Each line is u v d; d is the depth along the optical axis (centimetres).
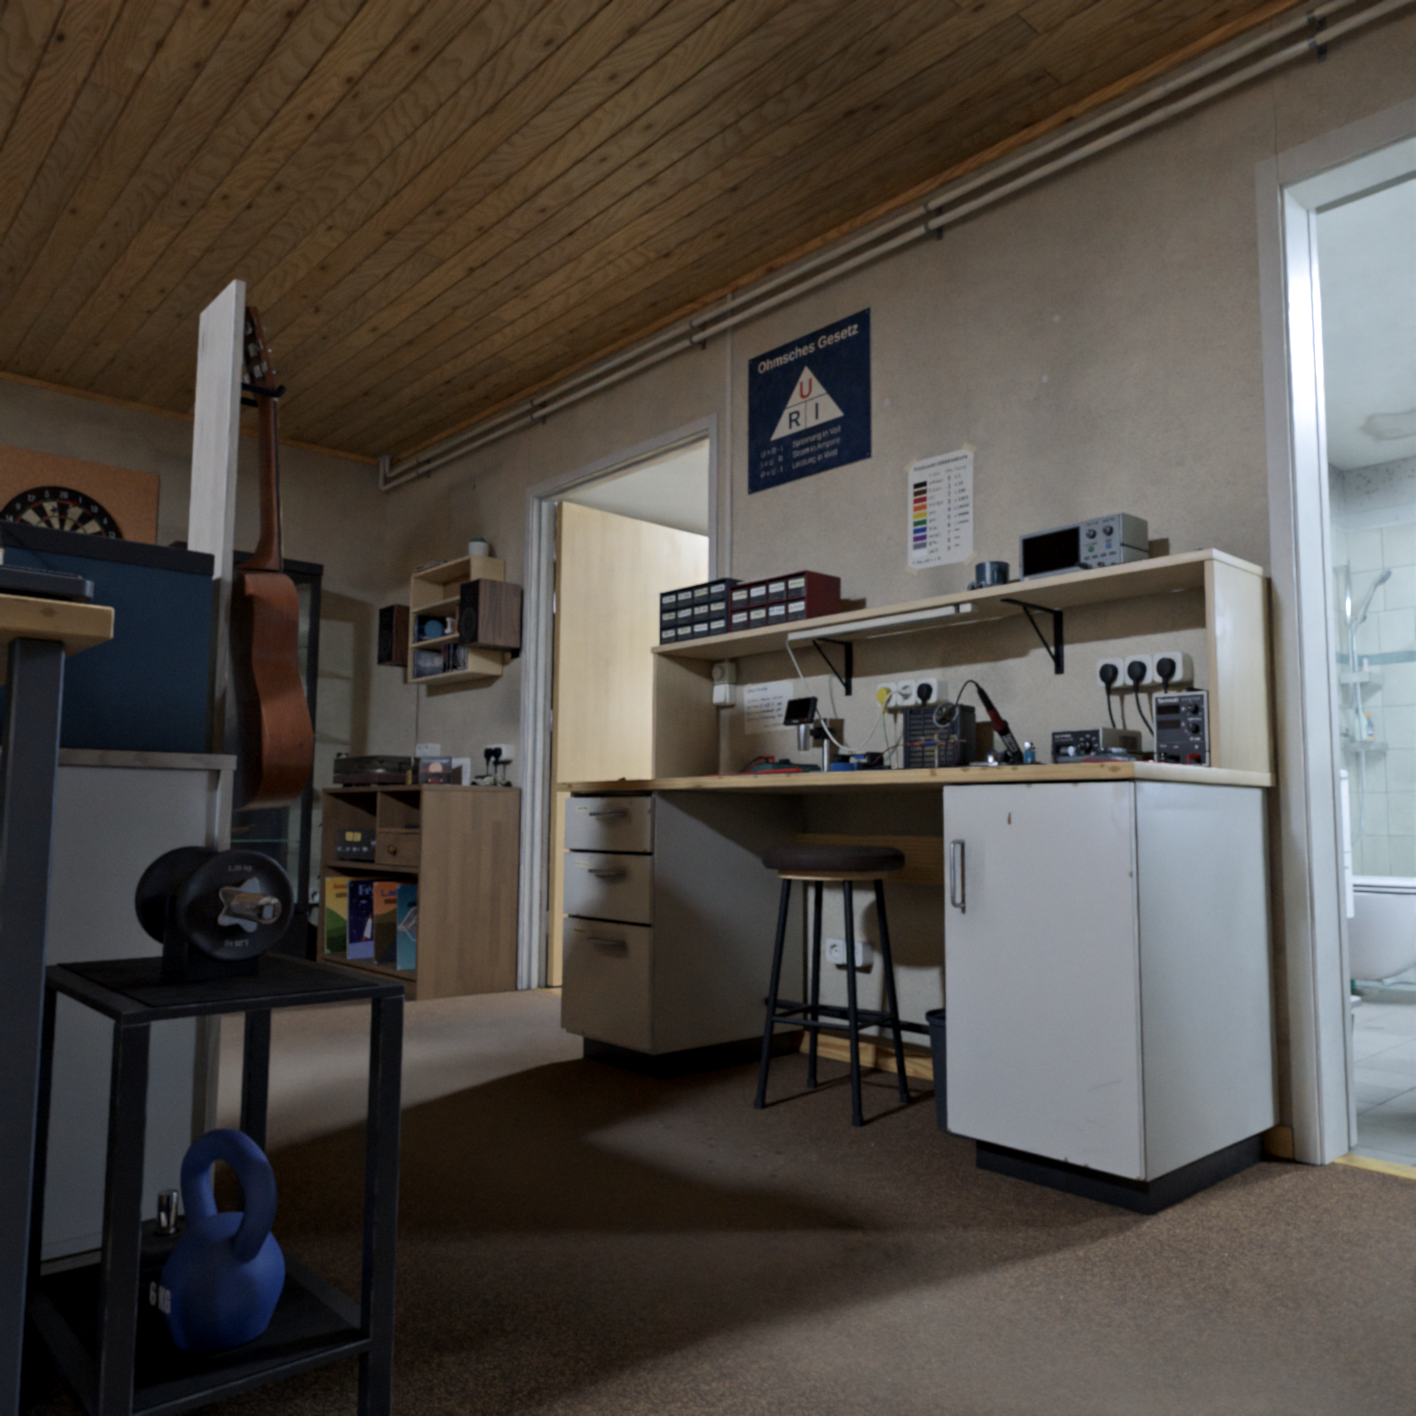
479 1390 127.5
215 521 185.4
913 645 297.0
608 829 294.0
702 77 260.8
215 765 167.8
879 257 315.3
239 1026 347.5
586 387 421.2
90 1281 132.2
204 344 196.4
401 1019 123.2
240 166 297.9
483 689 463.1
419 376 438.7
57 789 154.5
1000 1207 189.4
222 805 168.1
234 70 259.6
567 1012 302.2
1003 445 280.0
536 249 340.1
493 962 420.3
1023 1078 197.8
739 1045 299.3
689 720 342.5
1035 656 269.1
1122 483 255.2
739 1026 297.0
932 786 239.3
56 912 153.5
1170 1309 150.2
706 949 290.9
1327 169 226.2
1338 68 226.0
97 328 397.7
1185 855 198.3
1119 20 241.2
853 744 310.3
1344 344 402.9
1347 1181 204.6
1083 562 237.0
